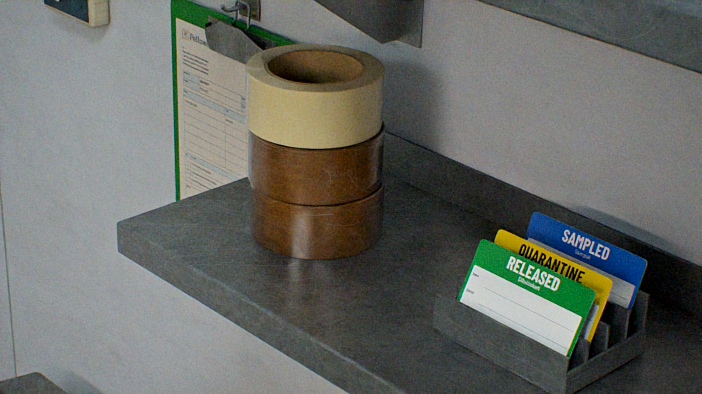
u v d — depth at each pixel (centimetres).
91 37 160.0
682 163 104.8
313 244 112.6
